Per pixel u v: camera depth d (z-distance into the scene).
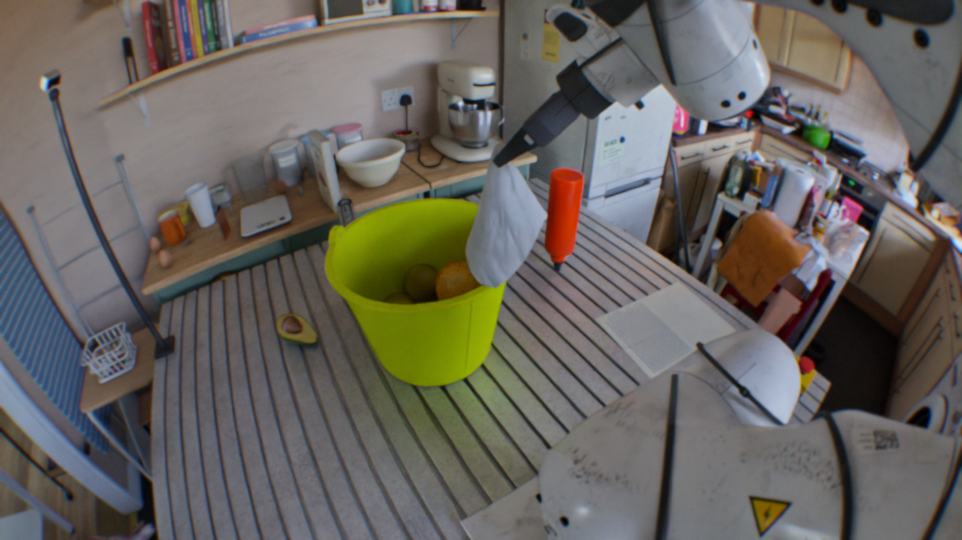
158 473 0.498
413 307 0.523
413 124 1.604
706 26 0.194
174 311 0.849
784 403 0.228
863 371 1.613
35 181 0.681
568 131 1.465
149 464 1.021
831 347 1.793
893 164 1.773
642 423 0.213
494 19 1.513
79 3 0.506
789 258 1.174
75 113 0.710
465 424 0.663
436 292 0.768
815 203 1.271
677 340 0.796
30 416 0.577
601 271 0.989
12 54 0.373
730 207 1.623
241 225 1.053
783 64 2.107
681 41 0.208
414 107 1.561
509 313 0.869
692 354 0.282
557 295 0.916
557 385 0.718
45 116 0.615
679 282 0.954
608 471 0.195
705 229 2.719
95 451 0.905
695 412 0.209
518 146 0.430
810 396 0.643
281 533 0.467
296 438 0.608
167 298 0.926
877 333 1.841
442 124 1.537
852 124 1.985
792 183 1.321
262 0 0.966
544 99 1.503
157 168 1.041
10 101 0.458
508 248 0.516
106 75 0.736
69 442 0.741
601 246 1.080
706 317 0.850
